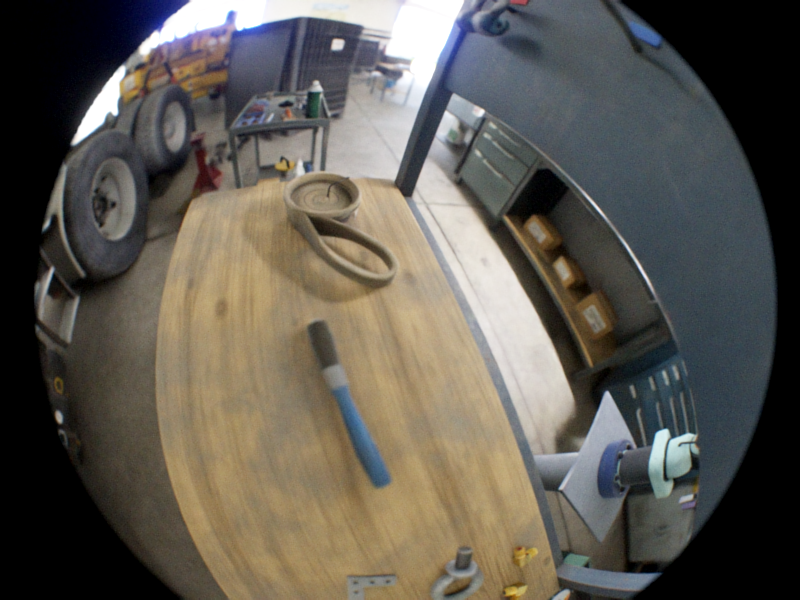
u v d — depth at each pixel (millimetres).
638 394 1060
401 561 175
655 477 207
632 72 63
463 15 140
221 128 2061
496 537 211
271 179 1322
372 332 329
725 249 53
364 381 292
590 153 153
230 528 138
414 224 469
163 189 1270
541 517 252
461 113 2128
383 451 253
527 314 1692
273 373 262
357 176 1985
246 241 341
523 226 1923
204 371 229
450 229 1924
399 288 379
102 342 612
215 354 245
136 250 929
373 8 5760
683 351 102
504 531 218
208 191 1439
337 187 419
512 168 1692
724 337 60
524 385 1372
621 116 104
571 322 1498
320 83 1910
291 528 169
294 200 374
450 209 2087
